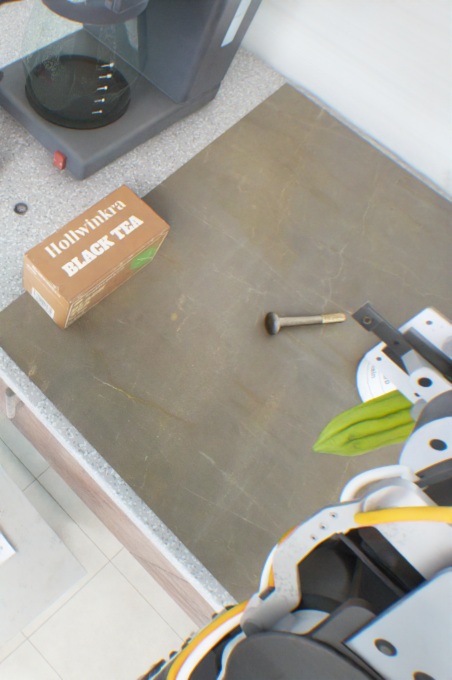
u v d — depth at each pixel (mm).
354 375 464
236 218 530
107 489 444
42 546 807
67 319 456
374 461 433
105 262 429
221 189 544
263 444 441
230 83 609
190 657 207
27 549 806
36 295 481
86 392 461
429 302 493
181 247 516
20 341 479
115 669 1123
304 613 188
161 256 512
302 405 454
